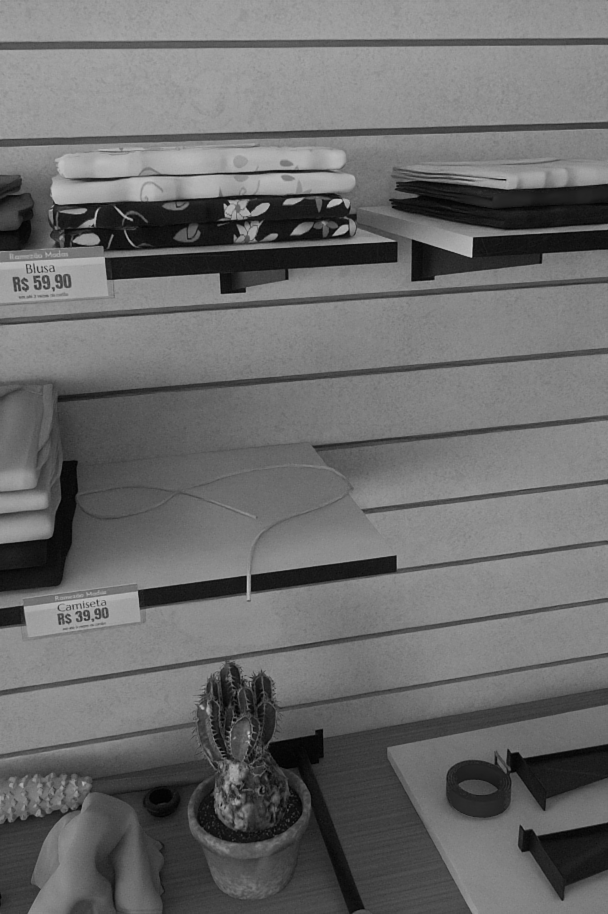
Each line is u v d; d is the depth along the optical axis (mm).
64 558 872
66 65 1017
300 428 1218
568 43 1157
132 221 767
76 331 1109
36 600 812
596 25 1144
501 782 1204
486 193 873
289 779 1150
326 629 1324
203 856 1158
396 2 1079
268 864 1062
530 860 1112
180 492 1057
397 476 1274
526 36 1127
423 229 924
